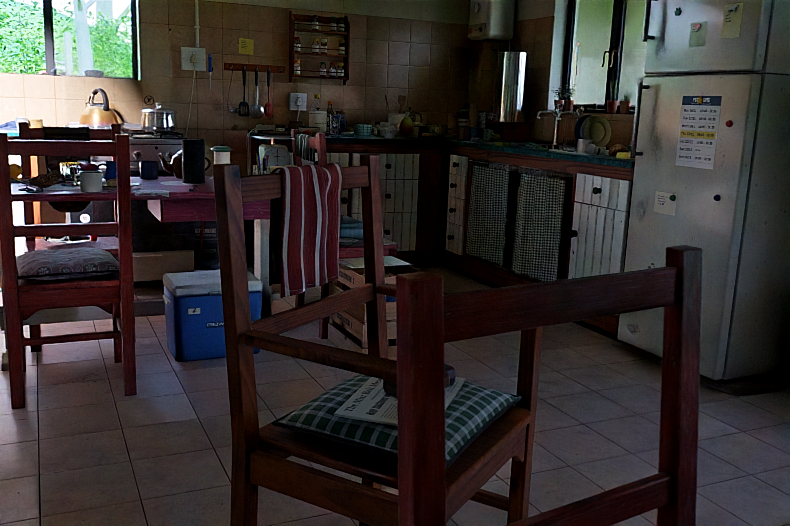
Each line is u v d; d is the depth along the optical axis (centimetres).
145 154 439.3
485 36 548.1
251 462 154.7
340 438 150.1
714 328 321.2
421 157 530.4
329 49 538.5
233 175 146.9
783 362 339.2
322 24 541.0
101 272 284.6
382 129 522.9
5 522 204.4
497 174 480.2
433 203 541.7
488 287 494.0
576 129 450.3
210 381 311.6
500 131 547.4
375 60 562.7
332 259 178.1
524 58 522.1
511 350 366.6
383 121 574.9
